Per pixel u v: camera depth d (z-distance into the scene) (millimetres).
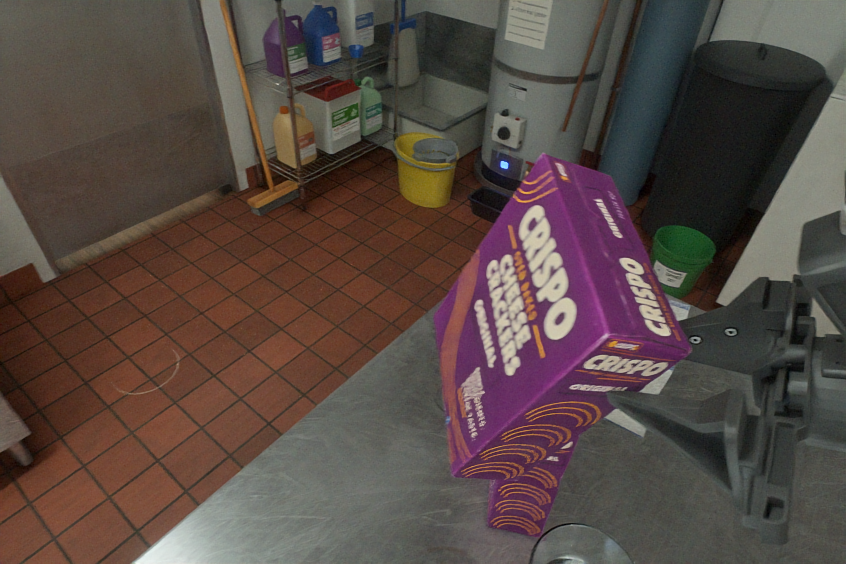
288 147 2546
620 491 642
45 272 2166
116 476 1565
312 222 2580
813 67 2034
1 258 2015
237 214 2606
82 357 1895
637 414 316
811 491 652
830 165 1732
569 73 2393
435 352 798
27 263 2096
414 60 3110
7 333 1965
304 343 1988
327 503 616
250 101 2375
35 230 2066
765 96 1990
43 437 1651
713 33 2378
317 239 2479
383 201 2748
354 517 605
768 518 239
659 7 2216
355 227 2564
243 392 1809
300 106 2535
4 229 1979
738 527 615
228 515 601
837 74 2176
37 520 1460
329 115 2593
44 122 1971
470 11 3082
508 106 2575
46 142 2005
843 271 213
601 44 2370
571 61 2357
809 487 656
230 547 575
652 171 2865
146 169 2360
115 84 2106
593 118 2929
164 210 2522
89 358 1893
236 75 2454
